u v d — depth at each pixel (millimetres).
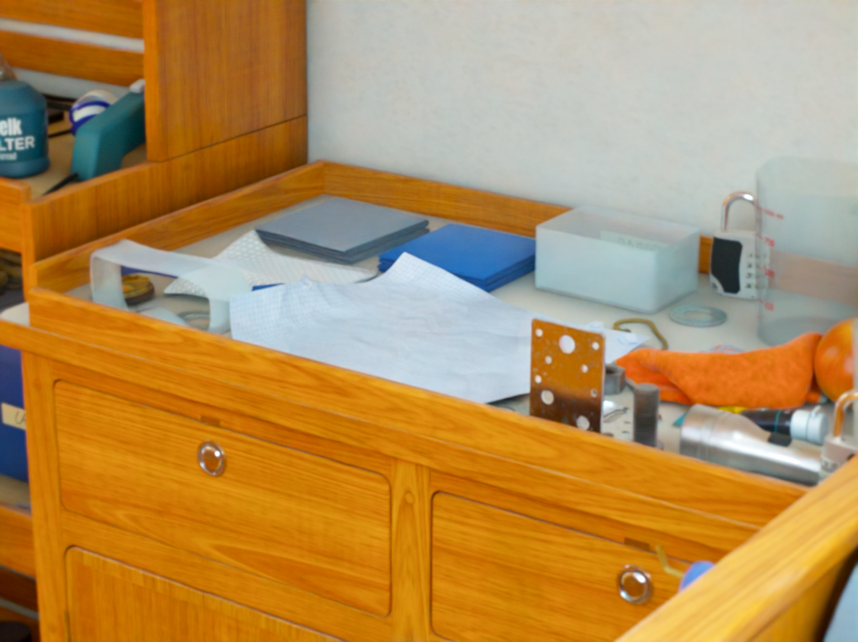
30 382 1986
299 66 2301
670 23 2046
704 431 1626
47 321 1923
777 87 1999
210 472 1880
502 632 1740
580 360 1648
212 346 1812
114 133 2192
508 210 2198
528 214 2185
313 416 1763
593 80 2113
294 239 2138
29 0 2519
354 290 2017
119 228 2116
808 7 1957
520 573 1712
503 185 2210
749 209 2053
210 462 1875
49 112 2414
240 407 1808
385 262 2075
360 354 1869
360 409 1737
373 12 2244
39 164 2212
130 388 1910
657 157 2096
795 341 1780
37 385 1981
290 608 1871
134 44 2451
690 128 2065
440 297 2012
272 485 1842
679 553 1618
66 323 1909
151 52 2112
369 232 2143
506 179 2206
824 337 1762
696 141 2065
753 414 1698
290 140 2314
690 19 2032
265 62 2252
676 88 2062
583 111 2130
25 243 2027
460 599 1756
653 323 1939
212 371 1820
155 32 2103
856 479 1253
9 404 2311
